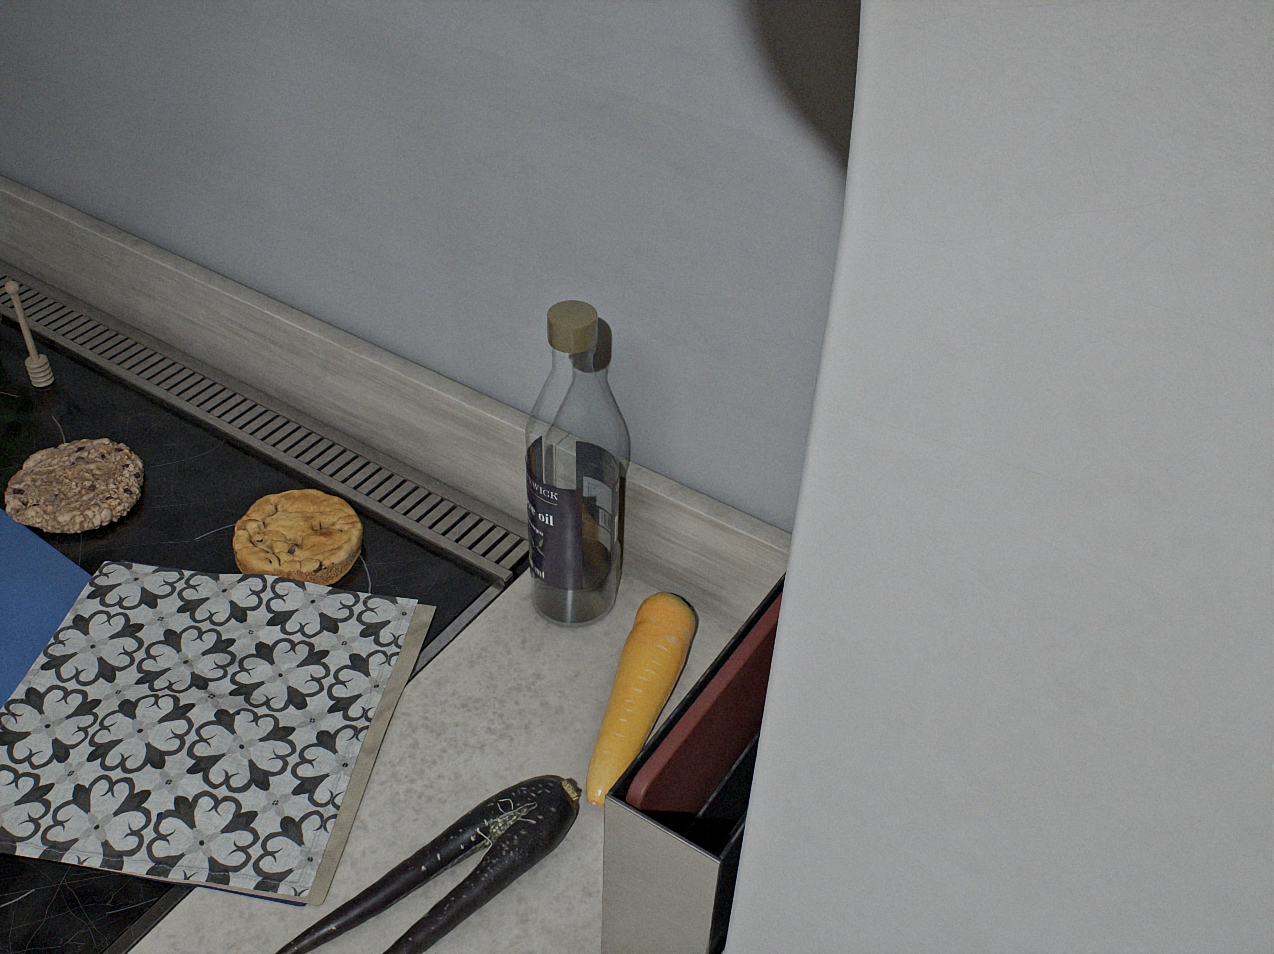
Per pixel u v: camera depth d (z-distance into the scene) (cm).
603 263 83.5
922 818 40.0
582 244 83.6
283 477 105.7
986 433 30.3
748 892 48.7
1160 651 30.9
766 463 85.2
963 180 26.7
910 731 37.9
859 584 35.7
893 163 27.4
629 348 86.6
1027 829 37.4
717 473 88.5
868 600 35.8
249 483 105.0
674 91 72.6
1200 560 28.8
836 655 37.9
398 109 86.4
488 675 89.4
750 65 68.8
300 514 99.4
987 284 28.0
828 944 47.5
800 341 77.6
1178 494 28.2
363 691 87.9
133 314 119.8
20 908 74.6
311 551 96.2
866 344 30.9
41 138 115.6
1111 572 30.4
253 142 97.7
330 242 99.2
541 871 77.5
